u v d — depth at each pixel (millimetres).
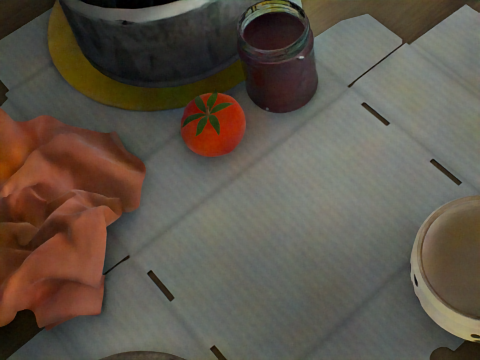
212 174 711
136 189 691
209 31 729
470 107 729
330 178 699
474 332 559
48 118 737
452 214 620
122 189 691
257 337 622
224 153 707
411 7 809
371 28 793
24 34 829
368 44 782
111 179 692
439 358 604
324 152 715
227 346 620
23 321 650
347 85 756
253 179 705
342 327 621
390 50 775
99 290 650
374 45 781
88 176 700
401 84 751
